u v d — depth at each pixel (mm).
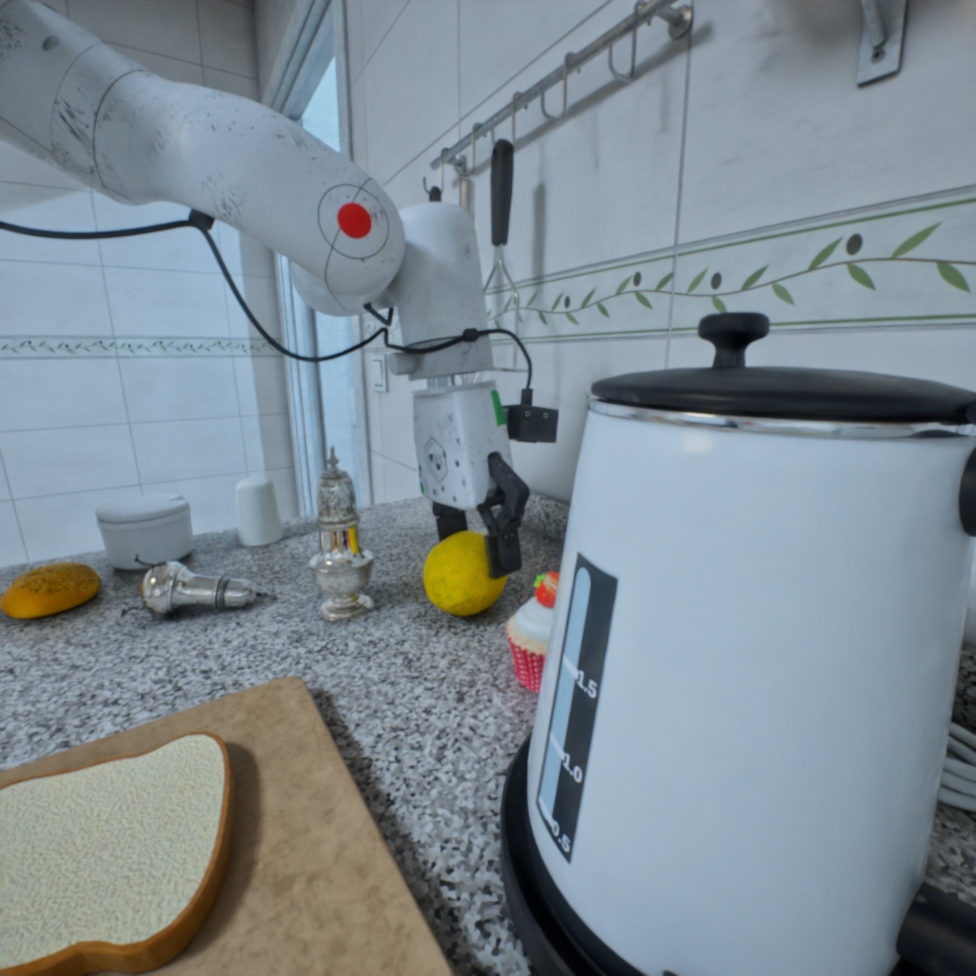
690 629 126
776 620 116
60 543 1746
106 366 1717
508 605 445
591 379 542
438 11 693
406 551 572
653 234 446
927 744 123
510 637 330
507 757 272
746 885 127
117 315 1703
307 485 2069
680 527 126
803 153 332
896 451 107
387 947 166
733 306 393
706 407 120
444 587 393
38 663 348
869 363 319
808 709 117
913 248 289
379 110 910
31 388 1608
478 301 376
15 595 401
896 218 294
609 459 147
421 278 356
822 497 110
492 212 535
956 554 116
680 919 136
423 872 208
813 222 334
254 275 1926
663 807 135
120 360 1737
